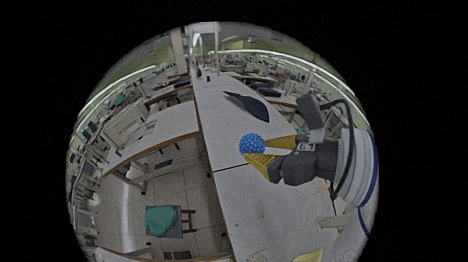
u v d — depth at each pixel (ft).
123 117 1.292
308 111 0.222
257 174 1.490
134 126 2.259
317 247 0.954
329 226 0.852
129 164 2.587
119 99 5.740
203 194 3.899
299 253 0.982
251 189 1.406
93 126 0.633
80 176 1.895
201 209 3.682
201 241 3.227
